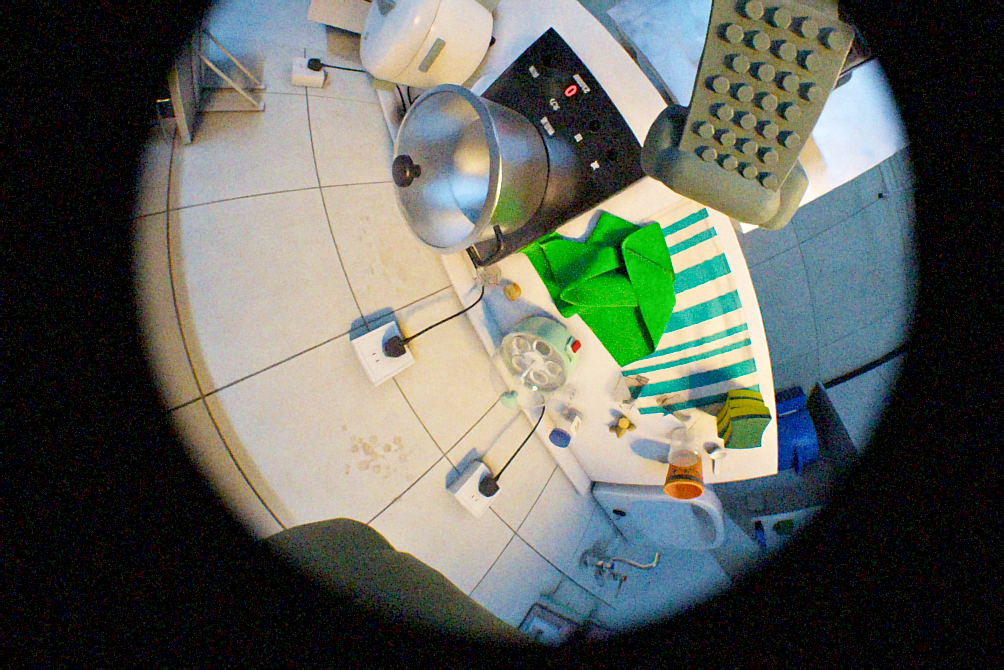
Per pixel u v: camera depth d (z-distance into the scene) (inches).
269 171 12.01
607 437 18.82
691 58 12.29
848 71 4.06
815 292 25.13
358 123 19.97
